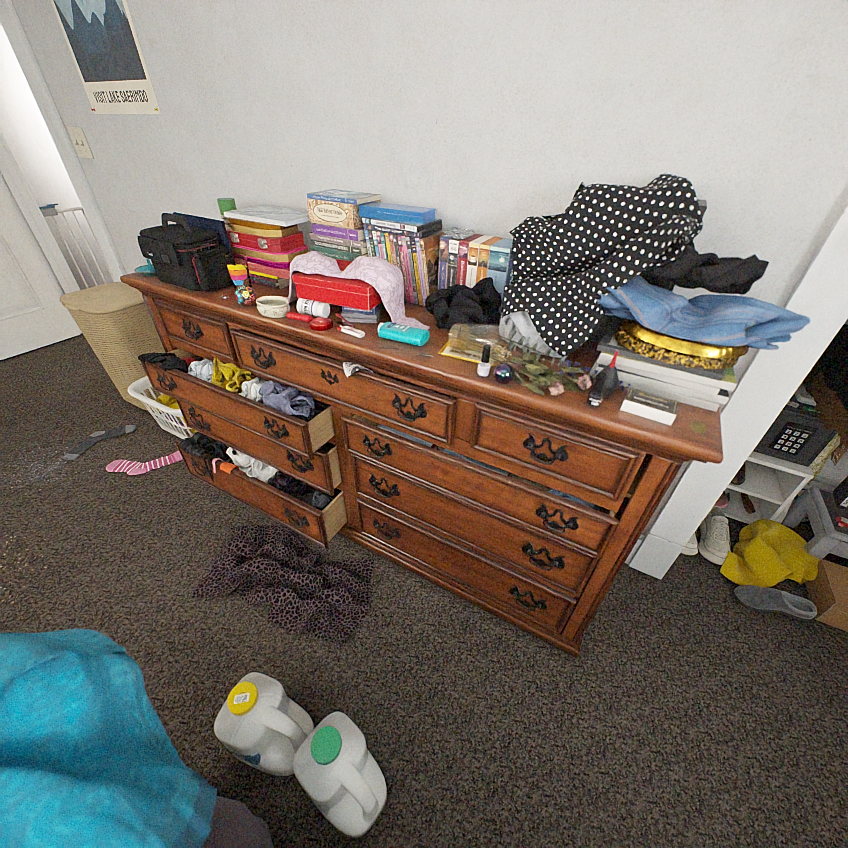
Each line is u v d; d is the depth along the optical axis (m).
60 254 2.712
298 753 0.888
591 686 1.187
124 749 0.603
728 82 0.775
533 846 0.920
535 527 1.001
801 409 1.432
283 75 1.191
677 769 1.039
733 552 1.562
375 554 1.526
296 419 1.127
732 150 0.821
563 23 0.842
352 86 1.113
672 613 1.374
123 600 1.354
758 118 0.780
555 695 1.166
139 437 2.033
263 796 0.974
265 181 1.424
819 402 1.289
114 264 2.165
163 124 1.513
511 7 0.869
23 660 0.532
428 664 1.222
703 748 1.076
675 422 0.759
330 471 1.303
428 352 0.960
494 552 1.175
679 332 0.775
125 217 1.933
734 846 0.930
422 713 1.121
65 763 0.527
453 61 0.970
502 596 1.276
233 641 1.259
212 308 1.186
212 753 1.037
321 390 1.137
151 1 1.271
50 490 1.734
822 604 1.363
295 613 1.330
